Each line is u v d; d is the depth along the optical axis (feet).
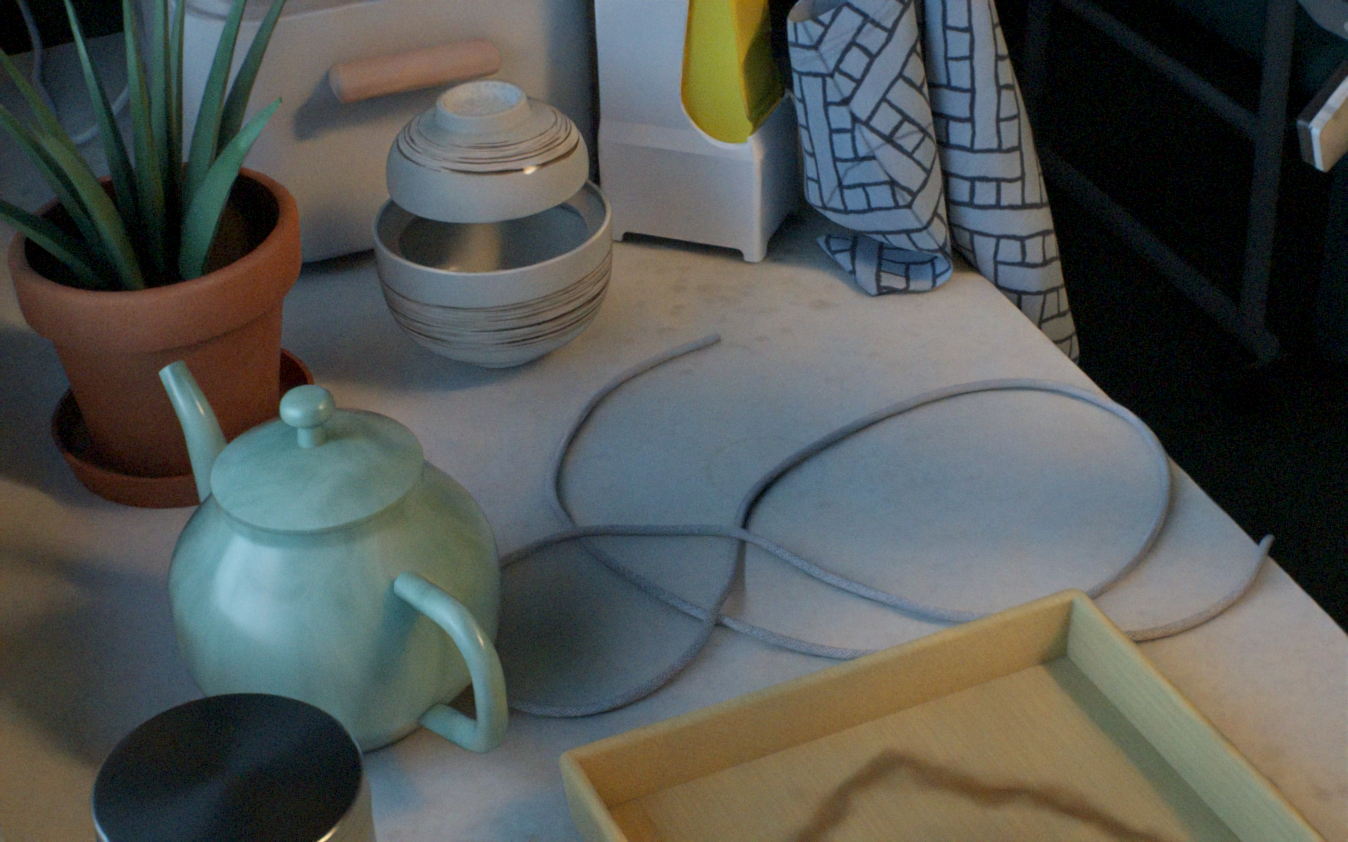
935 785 2.731
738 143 3.822
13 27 10.338
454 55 3.745
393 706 2.720
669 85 3.809
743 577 3.150
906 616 3.060
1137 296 9.482
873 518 3.261
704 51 3.774
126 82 4.744
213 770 2.262
